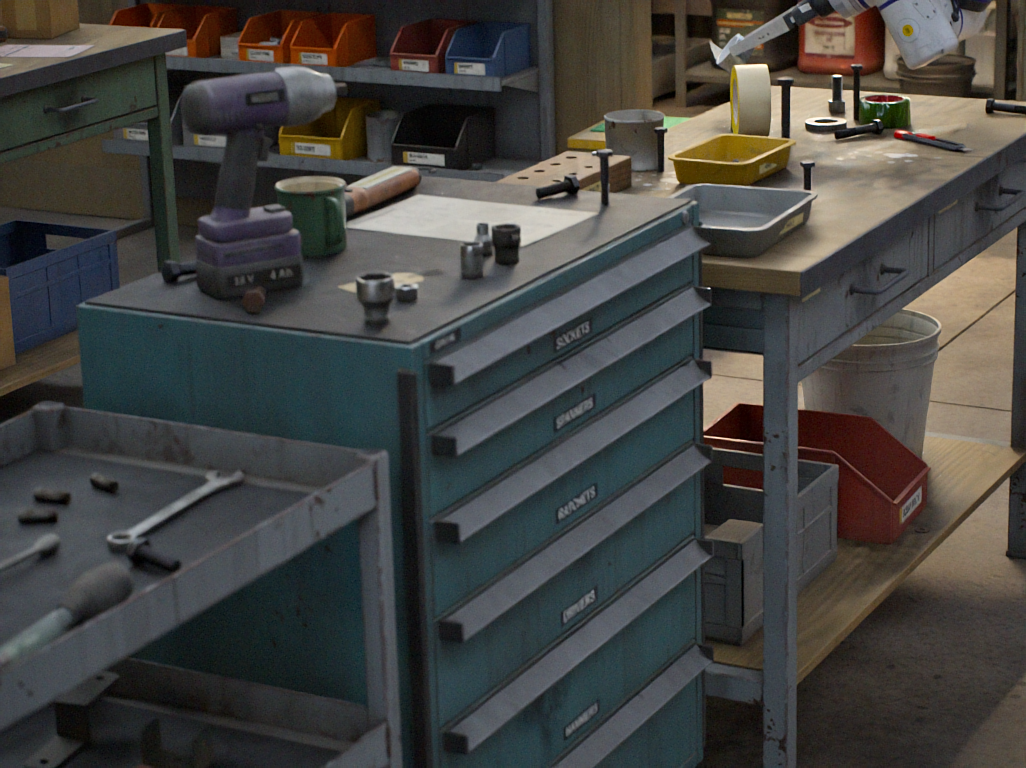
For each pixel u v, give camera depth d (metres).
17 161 7.840
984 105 4.555
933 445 4.714
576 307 3.016
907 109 4.386
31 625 2.353
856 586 4.046
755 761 3.942
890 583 4.055
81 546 2.551
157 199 5.778
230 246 2.913
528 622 3.051
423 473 2.778
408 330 2.777
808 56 9.045
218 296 2.927
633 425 3.185
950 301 6.515
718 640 3.842
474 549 2.905
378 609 2.695
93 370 2.951
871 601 3.983
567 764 3.167
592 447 3.095
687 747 3.541
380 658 2.712
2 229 5.917
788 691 3.689
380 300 2.788
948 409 5.640
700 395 3.436
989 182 4.279
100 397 2.957
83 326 2.940
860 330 3.796
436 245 3.152
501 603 2.930
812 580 4.068
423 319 2.819
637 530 3.304
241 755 2.764
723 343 3.636
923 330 4.643
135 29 5.724
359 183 3.358
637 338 3.181
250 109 2.889
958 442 4.727
